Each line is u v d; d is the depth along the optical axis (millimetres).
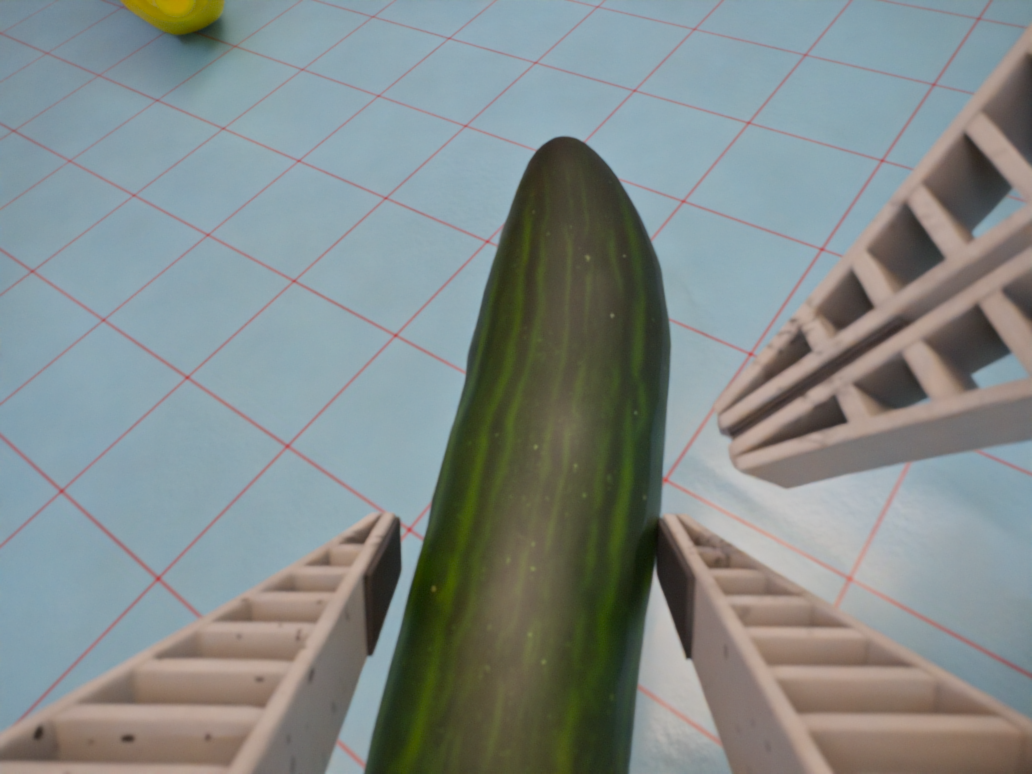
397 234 309
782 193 292
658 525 126
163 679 78
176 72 413
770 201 290
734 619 88
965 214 91
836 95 322
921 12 349
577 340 131
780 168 300
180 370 281
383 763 102
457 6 412
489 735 99
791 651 85
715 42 358
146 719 70
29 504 254
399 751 101
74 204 353
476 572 111
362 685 203
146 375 282
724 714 87
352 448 249
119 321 302
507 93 357
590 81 353
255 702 79
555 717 100
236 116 378
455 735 99
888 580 200
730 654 85
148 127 384
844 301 93
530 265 143
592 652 106
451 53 385
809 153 303
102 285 316
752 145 311
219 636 87
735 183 299
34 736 68
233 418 264
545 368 129
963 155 85
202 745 70
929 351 80
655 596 206
